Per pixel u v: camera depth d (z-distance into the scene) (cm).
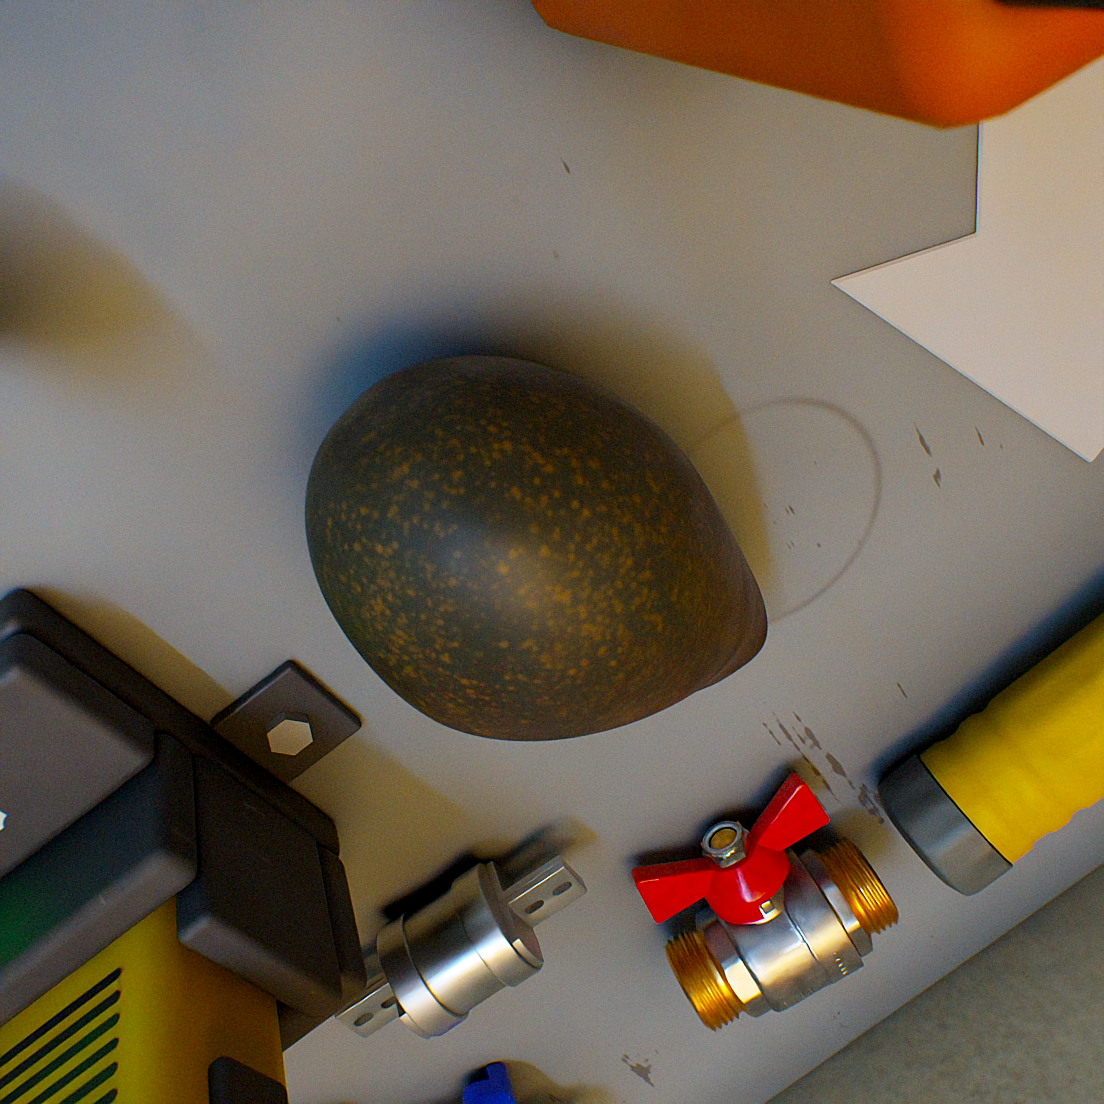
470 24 17.1
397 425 14.8
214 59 16.2
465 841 26.1
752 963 27.4
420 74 17.2
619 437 15.4
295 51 16.5
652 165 19.1
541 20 17.4
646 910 29.6
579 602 14.5
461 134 17.9
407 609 14.7
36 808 19.0
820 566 25.2
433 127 17.7
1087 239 22.7
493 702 15.5
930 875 33.0
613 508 14.7
